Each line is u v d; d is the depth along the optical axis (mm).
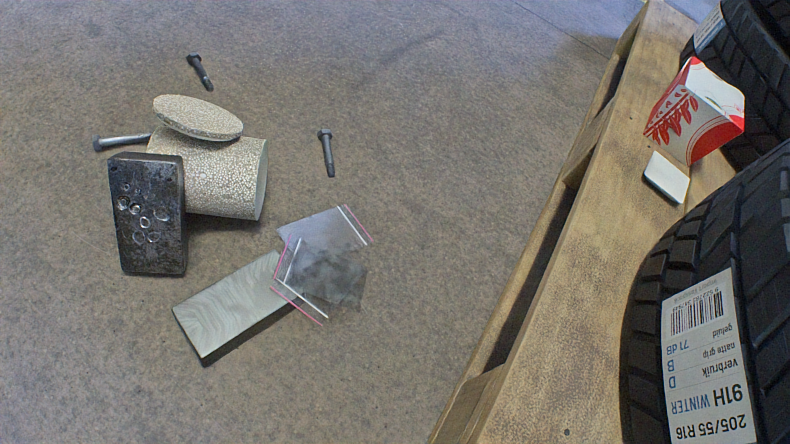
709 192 560
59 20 643
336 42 760
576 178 649
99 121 558
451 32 865
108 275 455
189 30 693
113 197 409
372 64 750
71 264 450
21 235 451
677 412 287
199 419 404
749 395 233
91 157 526
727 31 605
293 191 571
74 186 500
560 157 735
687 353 296
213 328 424
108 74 605
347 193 590
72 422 371
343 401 446
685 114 527
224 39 700
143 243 437
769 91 534
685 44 818
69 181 501
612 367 379
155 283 464
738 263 292
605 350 387
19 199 472
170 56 652
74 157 520
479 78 801
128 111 578
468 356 505
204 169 447
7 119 524
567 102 830
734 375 249
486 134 721
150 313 446
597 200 492
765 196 295
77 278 444
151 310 448
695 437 264
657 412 315
